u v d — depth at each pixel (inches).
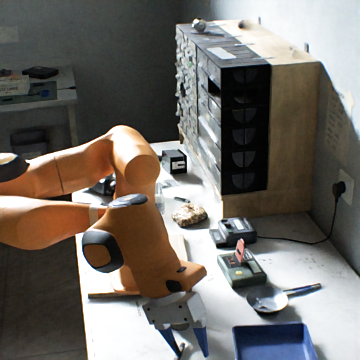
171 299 41.32
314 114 71.51
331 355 53.10
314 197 75.85
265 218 76.00
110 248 41.36
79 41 142.75
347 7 60.72
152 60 148.35
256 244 70.51
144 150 57.35
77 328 102.35
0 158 53.04
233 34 82.79
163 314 42.40
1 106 117.24
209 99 75.26
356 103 61.53
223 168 72.85
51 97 120.74
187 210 75.45
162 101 153.52
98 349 54.95
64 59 142.41
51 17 139.01
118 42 144.73
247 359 52.88
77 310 106.87
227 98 69.02
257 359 52.83
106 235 41.59
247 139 73.31
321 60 68.74
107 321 58.61
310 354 52.51
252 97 72.58
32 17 138.13
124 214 40.33
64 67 142.14
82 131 152.73
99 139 60.47
